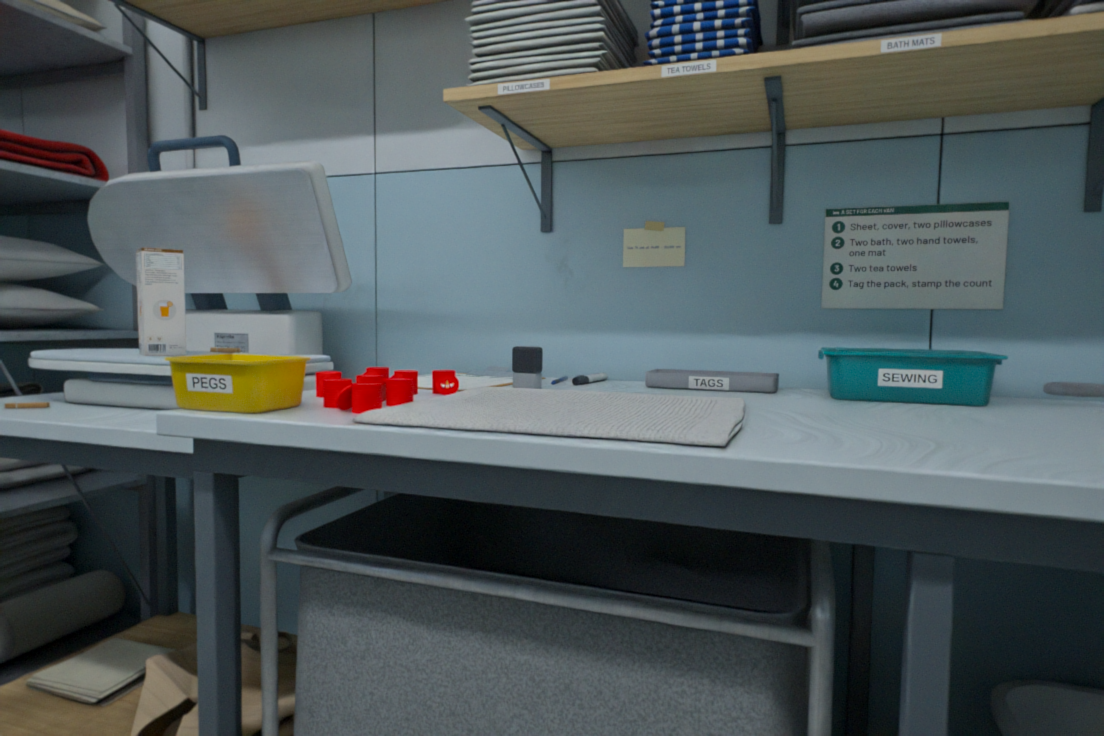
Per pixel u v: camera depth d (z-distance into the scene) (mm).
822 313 1345
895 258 1293
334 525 1066
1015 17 962
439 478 810
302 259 1442
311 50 1701
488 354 1592
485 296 1586
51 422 1199
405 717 913
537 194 1527
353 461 849
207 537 936
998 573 1273
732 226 1392
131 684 1510
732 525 699
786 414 964
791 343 1368
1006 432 832
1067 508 576
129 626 1939
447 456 770
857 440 760
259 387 895
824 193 1331
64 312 1847
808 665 1234
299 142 1731
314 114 1710
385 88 1639
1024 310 1234
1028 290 1230
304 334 1582
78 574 2096
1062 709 1039
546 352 1544
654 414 879
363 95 1660
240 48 1772
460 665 883
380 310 1683
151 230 1541
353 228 1694
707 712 779
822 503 669
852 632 1284
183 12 1651
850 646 1288
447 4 1571
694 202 1414
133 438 1135
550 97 1163
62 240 2030
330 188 1708
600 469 711
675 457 684
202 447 929
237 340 1595
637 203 1454
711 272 1411
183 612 1963
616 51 1202
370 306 1691
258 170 1399
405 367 1669
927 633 645
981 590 1284
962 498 601
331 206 1414
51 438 1200
